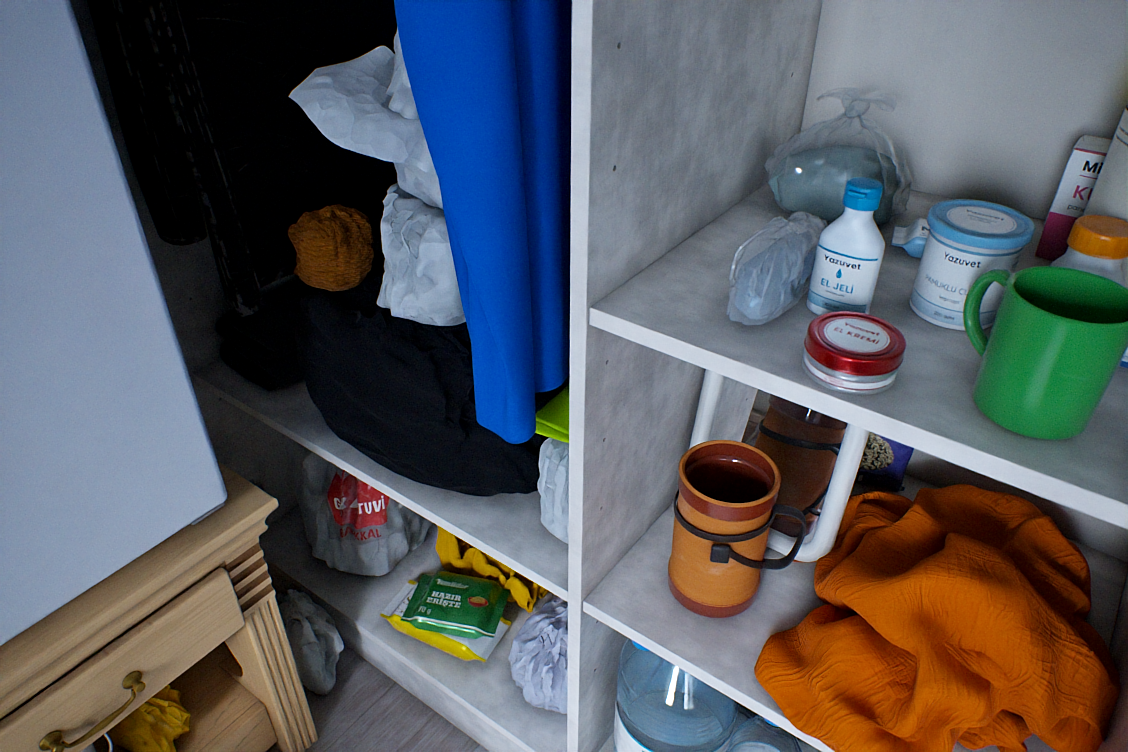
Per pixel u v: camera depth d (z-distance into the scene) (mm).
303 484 1421
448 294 958
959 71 857
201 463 927
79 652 890
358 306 1064
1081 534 1014
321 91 836
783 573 978
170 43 947
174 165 1011
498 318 764
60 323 745
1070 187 755
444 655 1333
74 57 679
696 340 675
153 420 858
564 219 817
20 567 795
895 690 788
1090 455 558
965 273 661
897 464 1064
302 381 1298
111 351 794
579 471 829
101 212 740
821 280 689
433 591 1341
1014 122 848
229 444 1426
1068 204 763
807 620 873
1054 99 818
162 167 1003
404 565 1489
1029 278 578
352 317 1053
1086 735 760
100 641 906
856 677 801
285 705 1227
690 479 905
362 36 1174
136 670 956
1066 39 789
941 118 888
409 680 1370
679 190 783
